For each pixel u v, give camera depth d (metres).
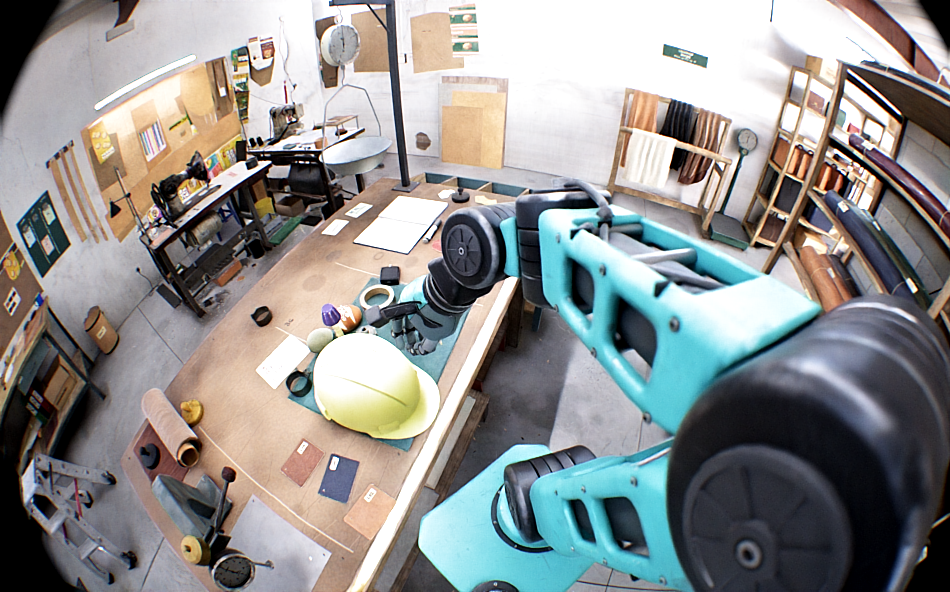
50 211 0.755
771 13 1.456
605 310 0.146
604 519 0.159
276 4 2.305
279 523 0.460
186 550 0.207
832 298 0.866
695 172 2.717
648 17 2.055
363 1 0.749
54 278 0.911
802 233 2.461
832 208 0.894
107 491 0.729
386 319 0.340
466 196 1.332
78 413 0.990
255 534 0.427
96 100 0.893
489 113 3.265
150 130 1.644
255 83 2.666
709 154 2.304
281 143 2.510
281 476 0.539
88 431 0.944
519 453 0.578
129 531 0.636
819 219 2.165
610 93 2.728
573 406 1.593
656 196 2.957
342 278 0.996
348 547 0.453
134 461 0.435
